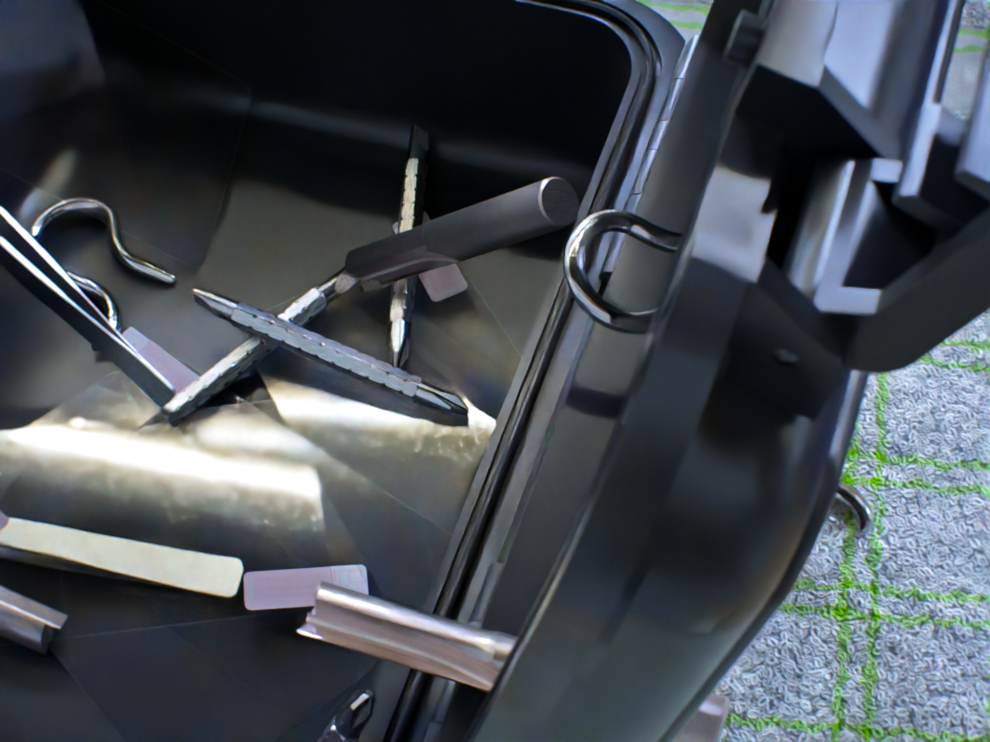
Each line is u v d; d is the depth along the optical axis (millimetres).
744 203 247
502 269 574
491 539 452
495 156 592
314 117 604
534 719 268
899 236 247
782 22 249
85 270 581
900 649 507
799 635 511
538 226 499
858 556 522
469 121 588
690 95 504
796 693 502
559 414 462
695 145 496
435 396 538
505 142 589
